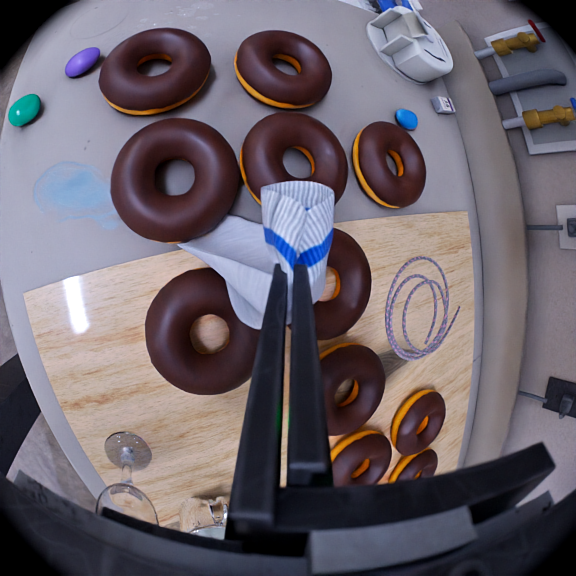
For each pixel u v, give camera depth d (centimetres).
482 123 33.8
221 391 21.6
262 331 5.9
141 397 21.7
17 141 13.5
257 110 23.8
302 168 26.5
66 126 16.0
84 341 19.2
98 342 19.8
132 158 16.5
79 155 17.2
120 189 16.7
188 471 24.0
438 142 35.7
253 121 23.8
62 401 18.2
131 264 20.7
